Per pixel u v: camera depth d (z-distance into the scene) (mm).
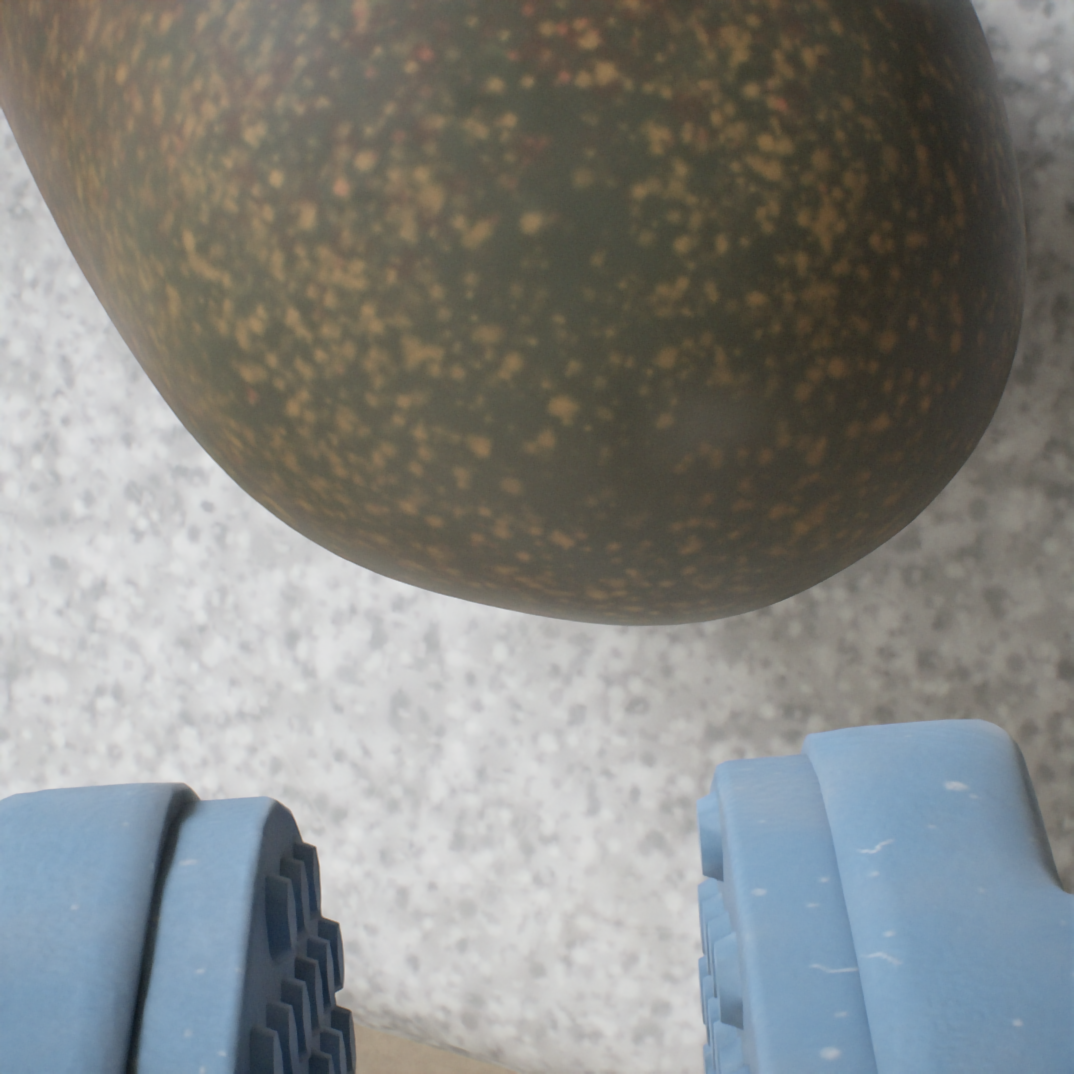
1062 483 240
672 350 181
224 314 189
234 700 271
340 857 270
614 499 185
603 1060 264
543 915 263
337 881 270
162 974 90
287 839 104
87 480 274
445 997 268
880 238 185
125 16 193
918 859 91
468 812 264
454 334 181
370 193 181
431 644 263
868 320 185
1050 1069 81
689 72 181
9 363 275
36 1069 85
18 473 276
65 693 278
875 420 188
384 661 265
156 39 190
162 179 190
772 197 182
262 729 271
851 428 187
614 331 180
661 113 180
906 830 93
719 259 181
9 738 281
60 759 279
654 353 181
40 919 92
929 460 194
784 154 182
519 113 180
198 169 187
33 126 208
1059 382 239
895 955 87
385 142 180
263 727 271
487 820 264
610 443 183
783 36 184
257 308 186
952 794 95
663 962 260
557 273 180
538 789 262
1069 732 243
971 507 243
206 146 186
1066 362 238
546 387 181
